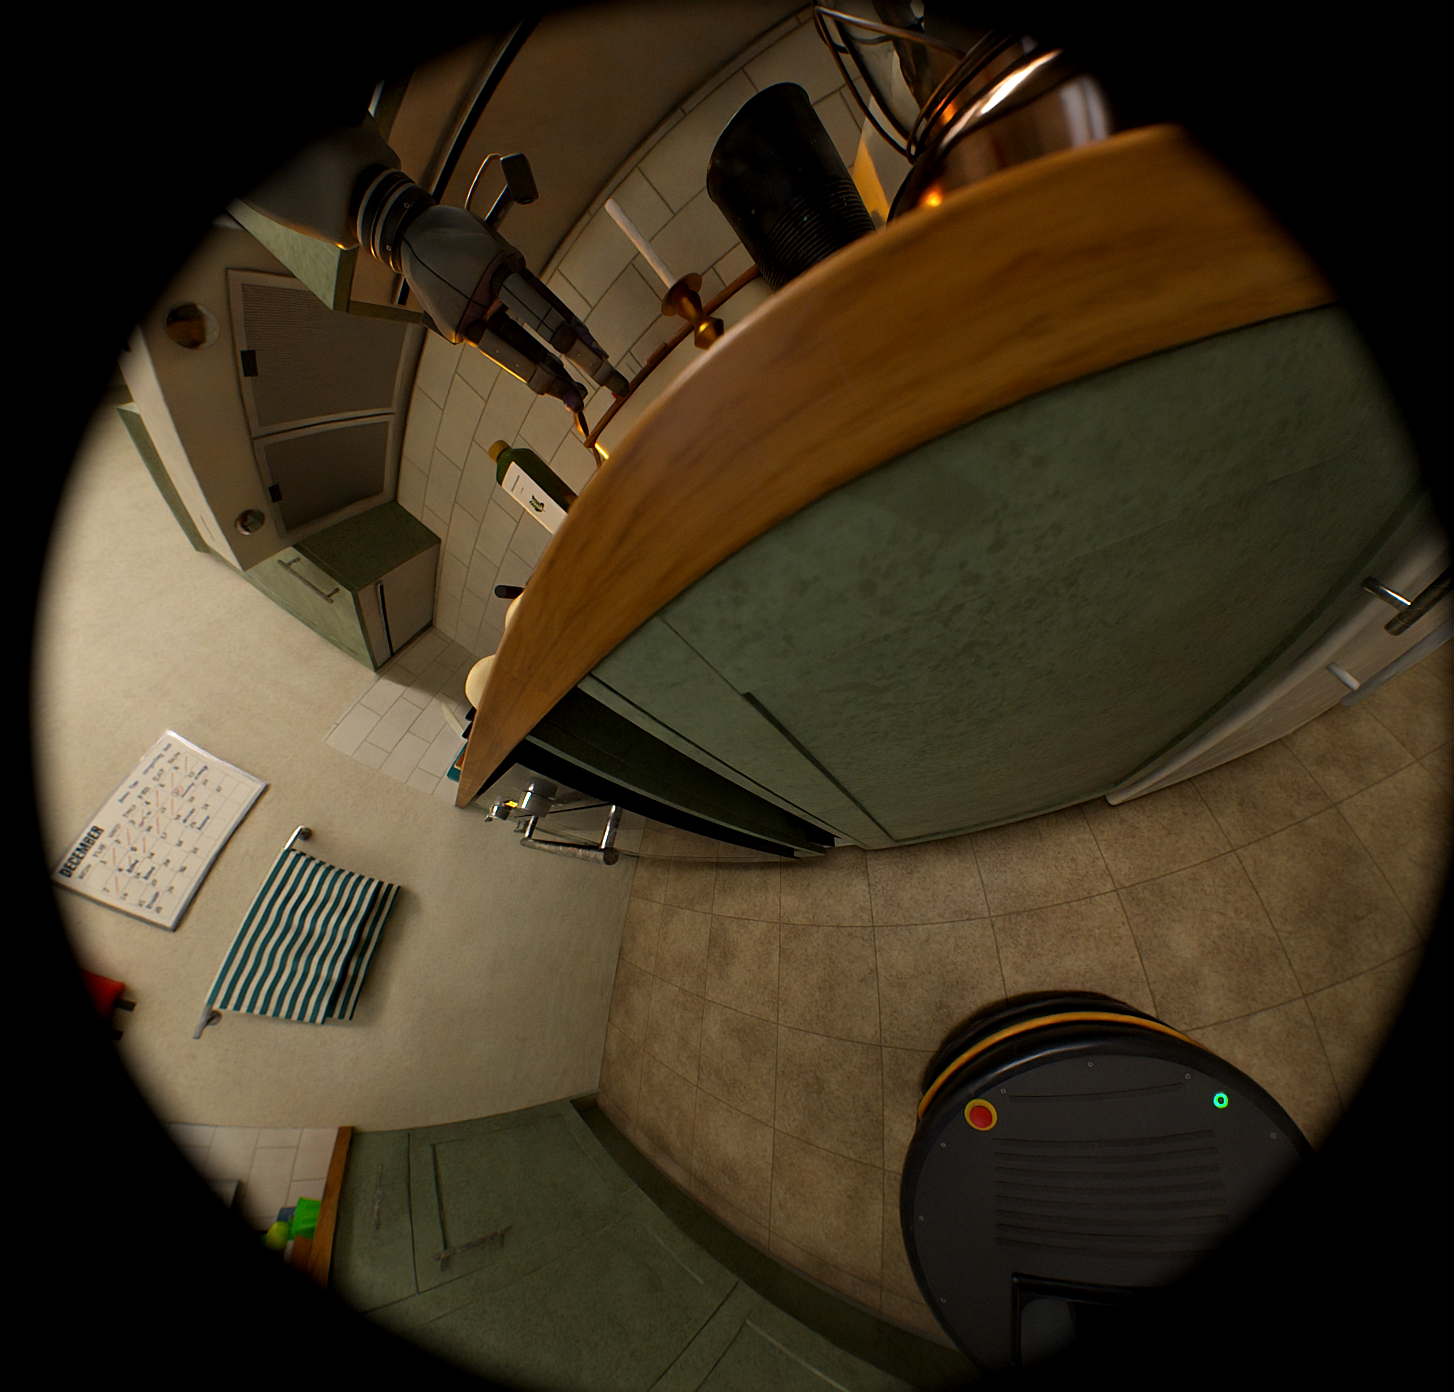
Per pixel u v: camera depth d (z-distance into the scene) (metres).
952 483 0.054
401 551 0.402
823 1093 0.361
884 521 0.066
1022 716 0.148
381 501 0.340
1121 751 0.191
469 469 0.379
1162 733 0.156
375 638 0.459
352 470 0.220
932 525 0.065
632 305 0.213
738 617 0.098
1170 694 0.110
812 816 0.318
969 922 0.451
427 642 0.716
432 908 0.507
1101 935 0.266
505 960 0.612
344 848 0.359
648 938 0.934
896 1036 0.382
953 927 0.466
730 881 0.902
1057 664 0.108
